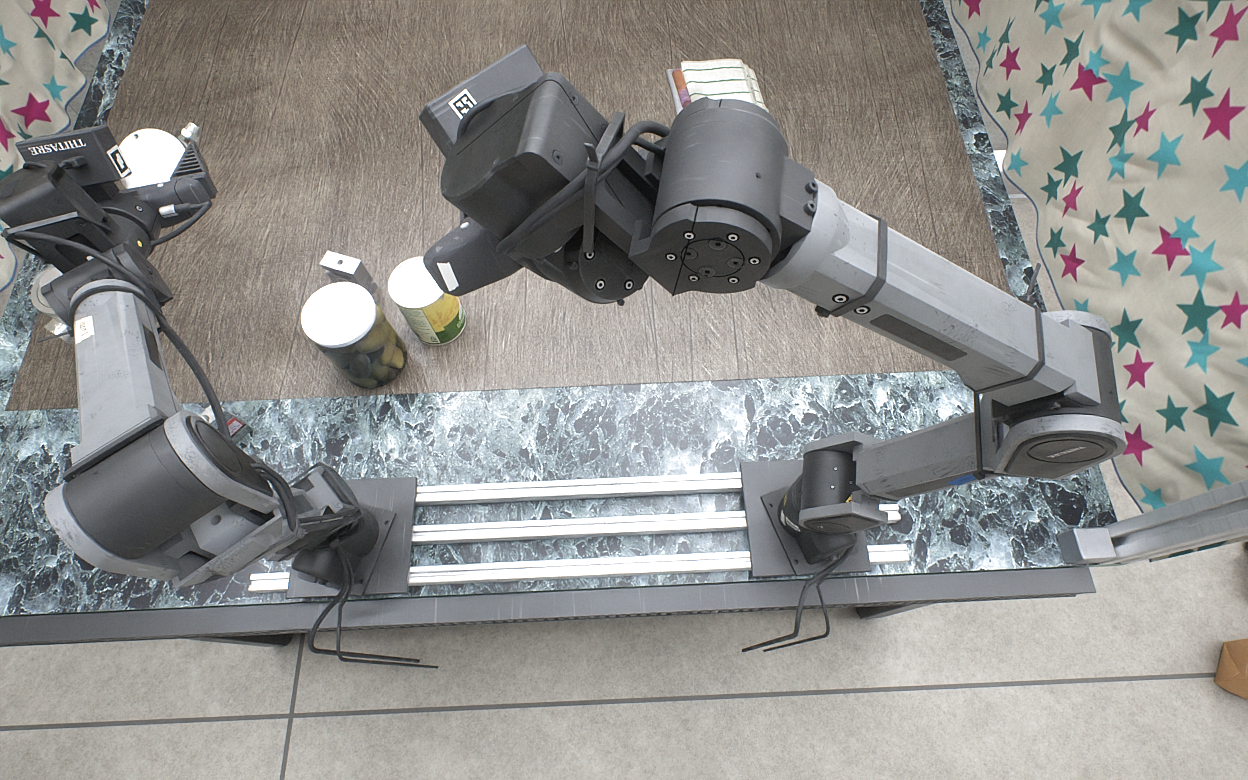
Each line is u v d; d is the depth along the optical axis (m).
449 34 1.167
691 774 1.483
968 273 0.364
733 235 0.285
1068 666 1.565
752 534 0.793
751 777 1.480
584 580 0.799
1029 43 0.970
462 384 0.901
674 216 0.286
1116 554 0.771
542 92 0.290
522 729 1.521
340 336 0.778
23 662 1.586
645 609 0.788
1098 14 0.854
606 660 1.578
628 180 0.334
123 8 1.201
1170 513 0.692
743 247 0.292
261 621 0.786
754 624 1.607
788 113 1.089
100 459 0.395
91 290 0.525
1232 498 0.621
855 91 1.107
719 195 0.281
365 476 0.852
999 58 1.039
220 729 1.526
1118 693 1.542
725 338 0.925
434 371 0.909
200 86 1.122
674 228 0.288
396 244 0.992
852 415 0.880
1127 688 1.546
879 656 1.577
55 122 1.070
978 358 0.366
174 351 0.924
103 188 0.632
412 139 1.073
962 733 1.512
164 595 0.795
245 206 1.022
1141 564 1.657
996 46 1.059
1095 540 0.777
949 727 1.517
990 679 1.556
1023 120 1.017
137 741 1.517
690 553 0.791
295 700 1.548
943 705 1.535
